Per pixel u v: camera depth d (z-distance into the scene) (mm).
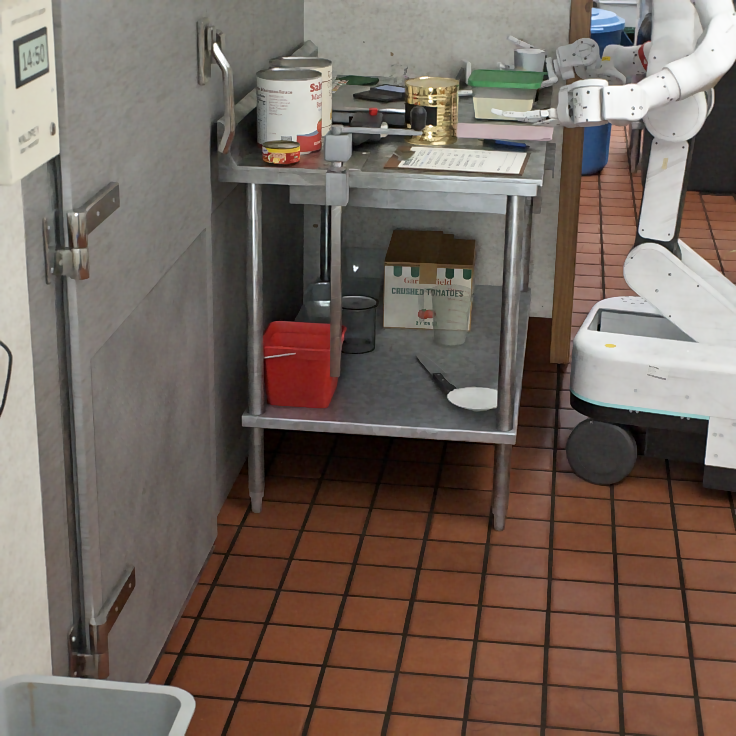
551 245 4801
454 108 3745
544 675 3184
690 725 3018
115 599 2788
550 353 4912
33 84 1962
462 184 3463
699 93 3777
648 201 3958
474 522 3843
